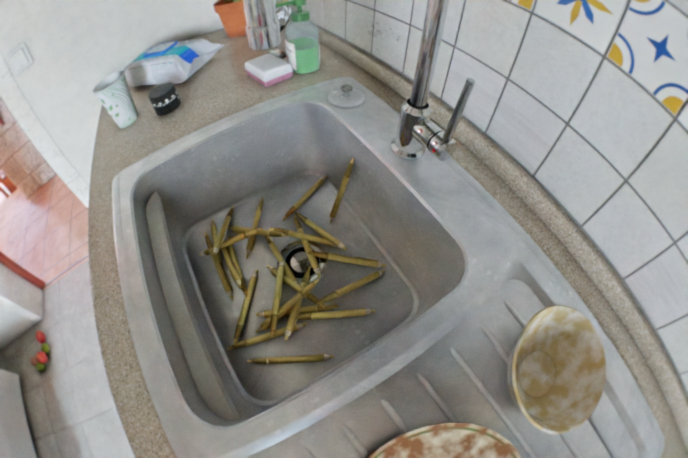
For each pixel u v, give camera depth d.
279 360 0.400
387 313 0.456
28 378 0.781
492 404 0.234
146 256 0.331
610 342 0.251
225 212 0.556
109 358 0.238
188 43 0.522
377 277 0.481
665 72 0.125
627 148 0.205
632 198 0.220
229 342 0.420
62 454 0.618
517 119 0.329
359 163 0.462
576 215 0.307
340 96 0.476
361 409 0.238
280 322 0.443
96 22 0.471
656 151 0.172
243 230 0.515
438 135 0.338
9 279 0.804
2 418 0.439
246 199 0.572
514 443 0.209
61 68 0.483
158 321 0.276
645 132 0.176
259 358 0.402
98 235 0.326
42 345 0.875
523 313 0.289
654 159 0.178
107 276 0.293
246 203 0.569
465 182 0.385
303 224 0.545
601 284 0.290
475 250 0.326
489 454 0.197
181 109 0.485
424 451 0.205
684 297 0.172
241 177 0.528
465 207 0.361
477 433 0.208
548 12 0.205
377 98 0.487
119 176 0.383
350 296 0.471
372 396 0.245
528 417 0.179
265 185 0.580
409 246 0.438
